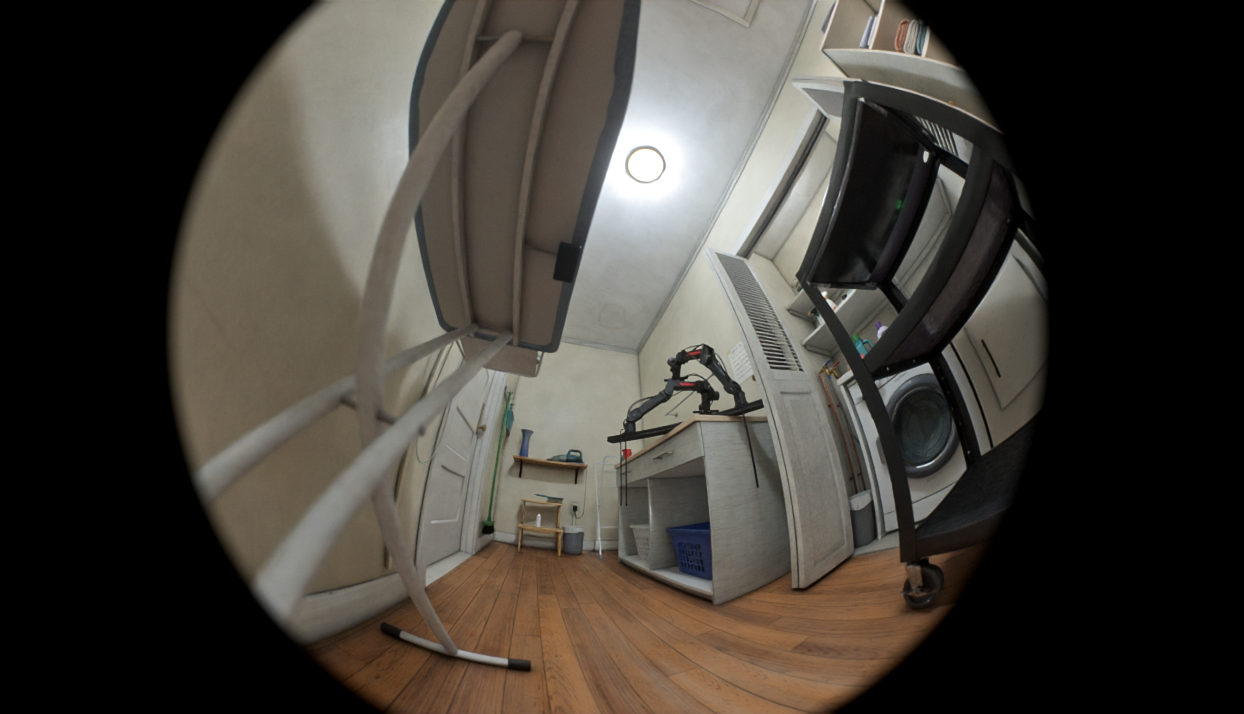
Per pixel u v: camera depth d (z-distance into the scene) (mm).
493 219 386
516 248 412
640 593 731
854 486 760
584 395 3030
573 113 259
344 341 293
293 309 161
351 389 153
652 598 659
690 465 1066
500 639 265
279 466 99
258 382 91
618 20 146
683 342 2385
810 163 1467
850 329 1303
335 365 269
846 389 901
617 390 3197
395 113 228
